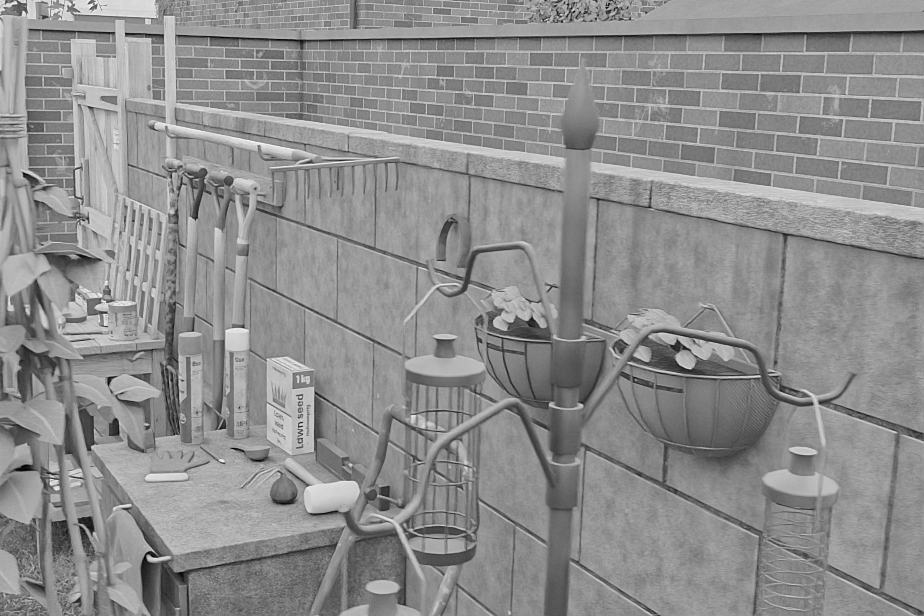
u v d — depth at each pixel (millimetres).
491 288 2392
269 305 3535
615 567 2077
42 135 7955
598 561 2121
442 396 2605
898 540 1525
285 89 8712
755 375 1675
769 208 1677
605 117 5535
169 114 4232
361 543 2751
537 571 2307
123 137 4879
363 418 2988
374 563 2778
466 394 2509
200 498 2843
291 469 3010
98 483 4523
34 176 1143
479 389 1224
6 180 1087
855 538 1590
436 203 2566
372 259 2872
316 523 2711
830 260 1594
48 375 1128
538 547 2297
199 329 4184
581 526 2168
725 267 1775
